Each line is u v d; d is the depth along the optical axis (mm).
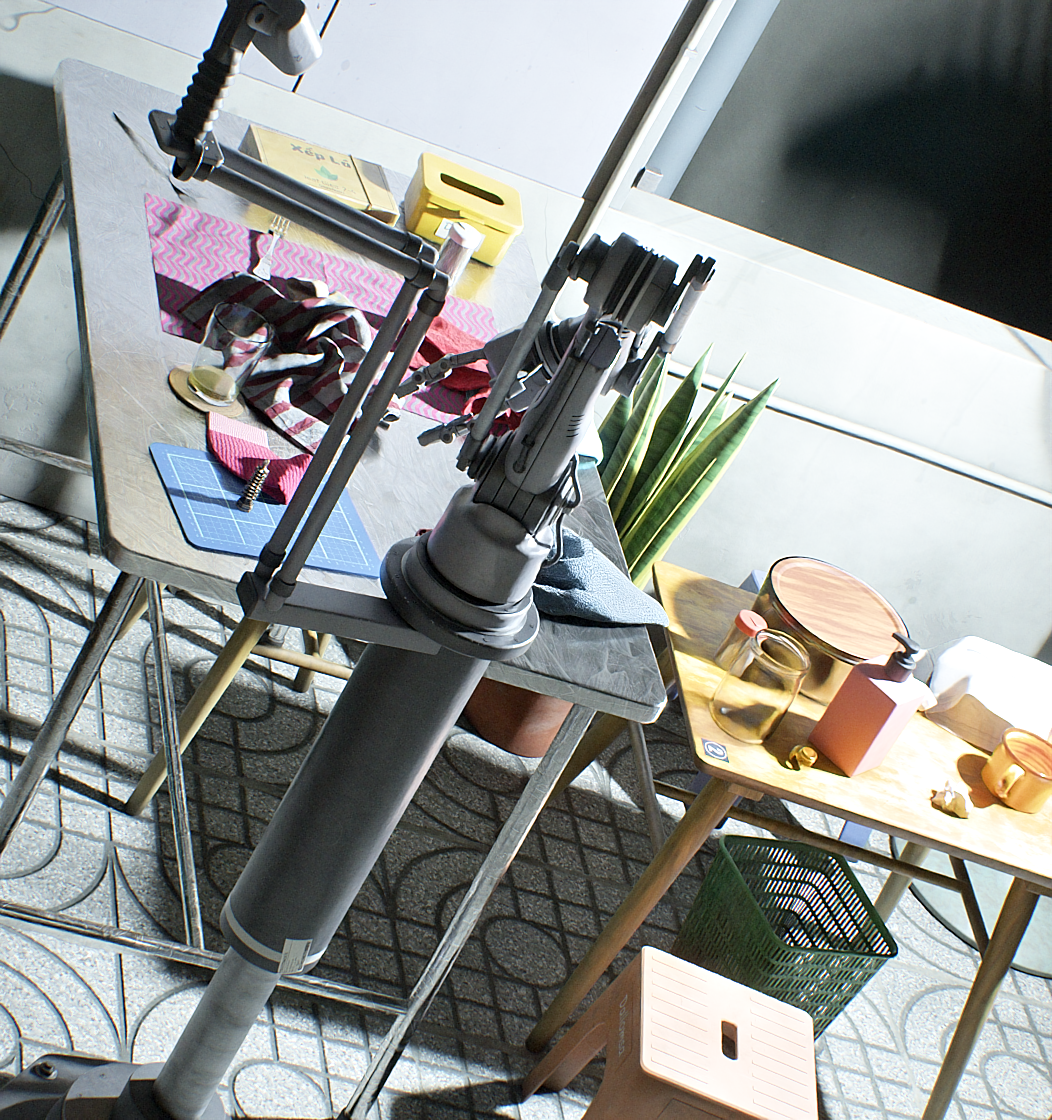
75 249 3875
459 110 4516
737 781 4111
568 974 4485
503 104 4521
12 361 4640
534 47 4478
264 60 4428
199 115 2864
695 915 4616
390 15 4418
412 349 3034
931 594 5130
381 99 4488
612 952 4257
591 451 4015
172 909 4207
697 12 4486
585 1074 4330
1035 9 5595
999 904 5064
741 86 5595
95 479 3520
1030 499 5052
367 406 3071
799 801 4138
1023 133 5733
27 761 3620
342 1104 4061
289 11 2841
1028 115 5713
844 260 5829
